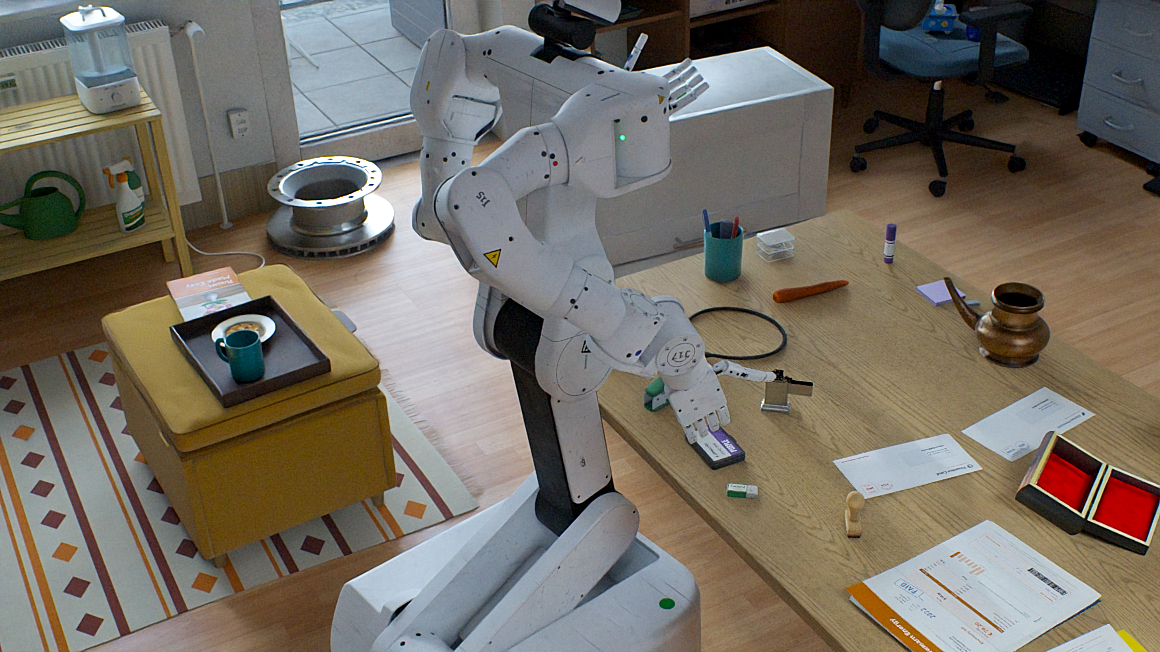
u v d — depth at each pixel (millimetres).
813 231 3003
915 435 2364
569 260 1902
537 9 2118
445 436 3669
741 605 3084
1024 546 2102
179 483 3134
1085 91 4946
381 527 3353
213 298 3439
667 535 3296
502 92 2180
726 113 3533
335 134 5033
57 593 3196
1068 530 2125
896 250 2917
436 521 3366
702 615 3062
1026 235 4487
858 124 5284
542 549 2660
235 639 3054
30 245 4180
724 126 3550
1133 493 2190
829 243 2954
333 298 4311
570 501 2502
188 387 3140
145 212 4332
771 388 2420
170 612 3129
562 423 2389
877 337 2632
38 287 4442
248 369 3102
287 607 3134
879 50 4748
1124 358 3861
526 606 2463
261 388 3077
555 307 1909
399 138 5140
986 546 2105
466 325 4144
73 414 3814
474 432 3680
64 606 3158
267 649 3024
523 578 2481
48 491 3524
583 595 2559
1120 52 4756
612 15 2063
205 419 3030
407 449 3618
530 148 1876
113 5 4292
